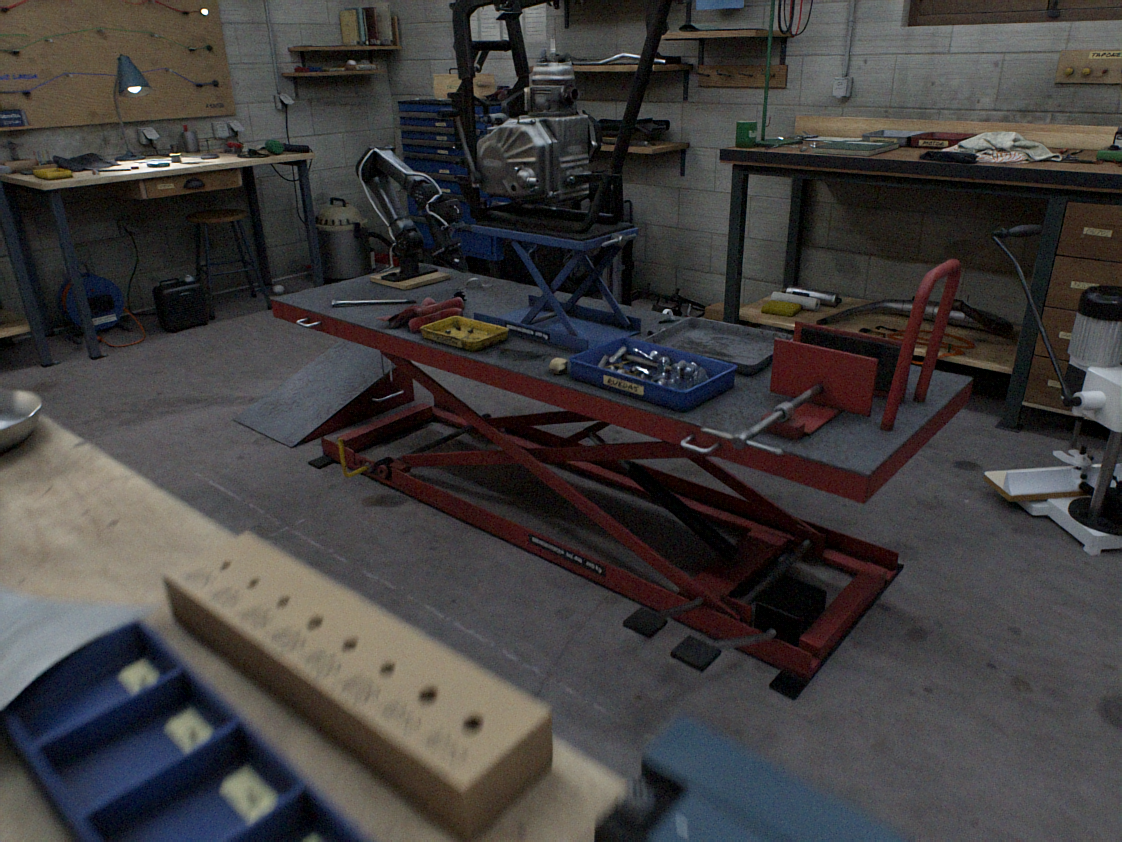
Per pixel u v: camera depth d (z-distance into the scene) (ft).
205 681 1.677
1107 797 4.892
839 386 5.518
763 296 13.293
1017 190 8.745
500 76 15.326
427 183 8.477
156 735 1.653
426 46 16.287
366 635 1.726
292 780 1.474
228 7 14.443
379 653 1.673
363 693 1.569
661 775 1.219
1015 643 6.158
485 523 7.623
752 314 11.612
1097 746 5.246
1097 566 7.043
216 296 15.467
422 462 8.328
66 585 2.147
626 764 5.178
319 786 1.543
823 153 9.883
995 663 5.964
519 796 1.506
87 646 1.791
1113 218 8.266
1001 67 10.182
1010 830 4.698
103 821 1.421
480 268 17.119
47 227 13.172
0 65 12.114
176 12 13.750
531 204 7.379
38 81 12.521
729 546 6.878
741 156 10.457
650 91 13.415
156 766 1.581
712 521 7.818
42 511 2.502
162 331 13.543
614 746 5.314
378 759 1.532
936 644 6.163
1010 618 6.427
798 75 11.804
